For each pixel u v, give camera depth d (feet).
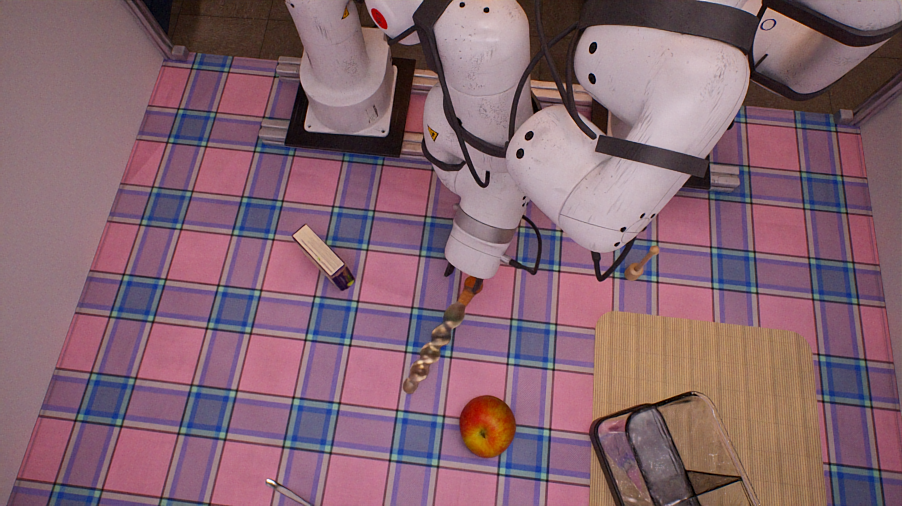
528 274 2.656
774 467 2.356
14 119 2.158
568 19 6.082
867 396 2.460
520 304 2.607
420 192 2.802
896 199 2.599
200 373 2.508
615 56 1.243
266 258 2.689
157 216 2.765
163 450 2.399
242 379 2.498
